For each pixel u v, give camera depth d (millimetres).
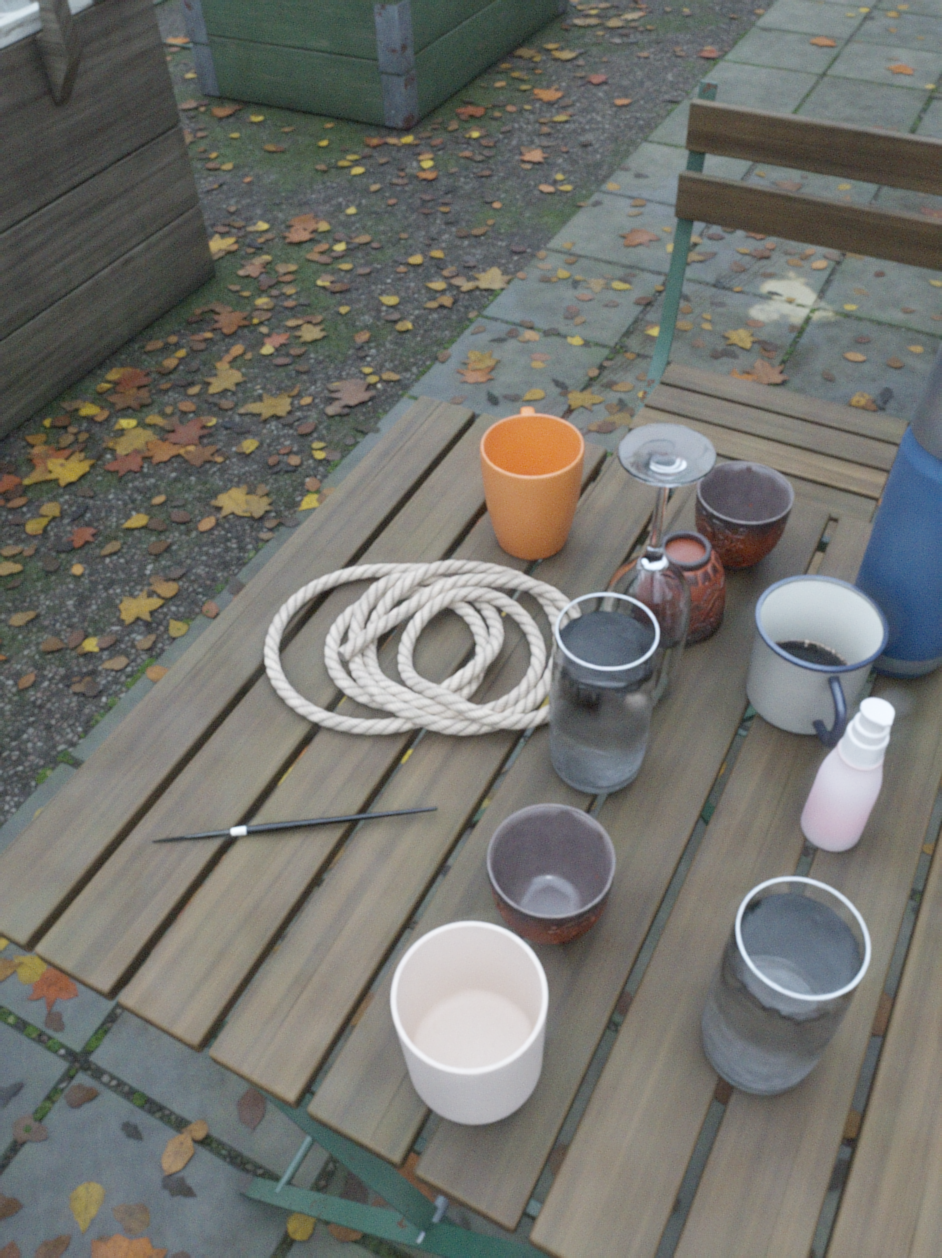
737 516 865
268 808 716
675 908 654
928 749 726
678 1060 590
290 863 686
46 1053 1330
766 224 1345
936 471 636
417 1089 572
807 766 721
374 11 2985
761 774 718
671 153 3028
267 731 761
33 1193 1218
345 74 3174
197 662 809
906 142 1213
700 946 636
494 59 3545
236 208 2896
